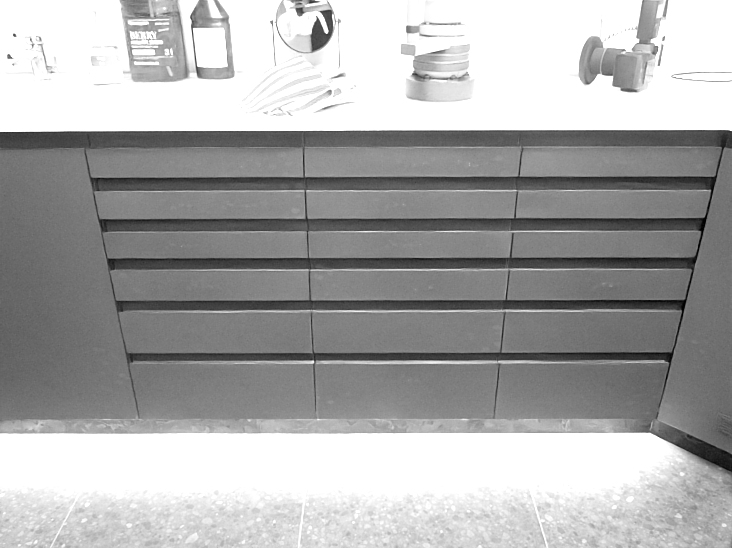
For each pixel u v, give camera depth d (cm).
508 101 158.2
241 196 153.1
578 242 158.4
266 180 154.7
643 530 160.3
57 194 152.9
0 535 159.3
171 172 150.5
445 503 168.5
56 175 150.8
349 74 193.8
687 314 166.4
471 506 167.6
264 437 191.7
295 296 165.2
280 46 194.0
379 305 170.0
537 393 178.8
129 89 173.5
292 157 148.9
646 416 182.4
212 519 163.9
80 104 156.4
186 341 171.3
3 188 152.2
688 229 160.3
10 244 158.7
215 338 170.8
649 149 148.0
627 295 165.0
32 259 160.5
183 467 180.5
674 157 148.8
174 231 160.6
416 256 160.1
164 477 177.1
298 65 152.9
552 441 189.8
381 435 192.4
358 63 196.2
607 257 160.3
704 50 194.4
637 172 150.5
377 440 190.4
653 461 182.1
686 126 143.6
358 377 176.4
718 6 188.8
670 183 155.0
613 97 162.5
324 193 152.8
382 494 171.4
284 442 189.7
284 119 143.0
